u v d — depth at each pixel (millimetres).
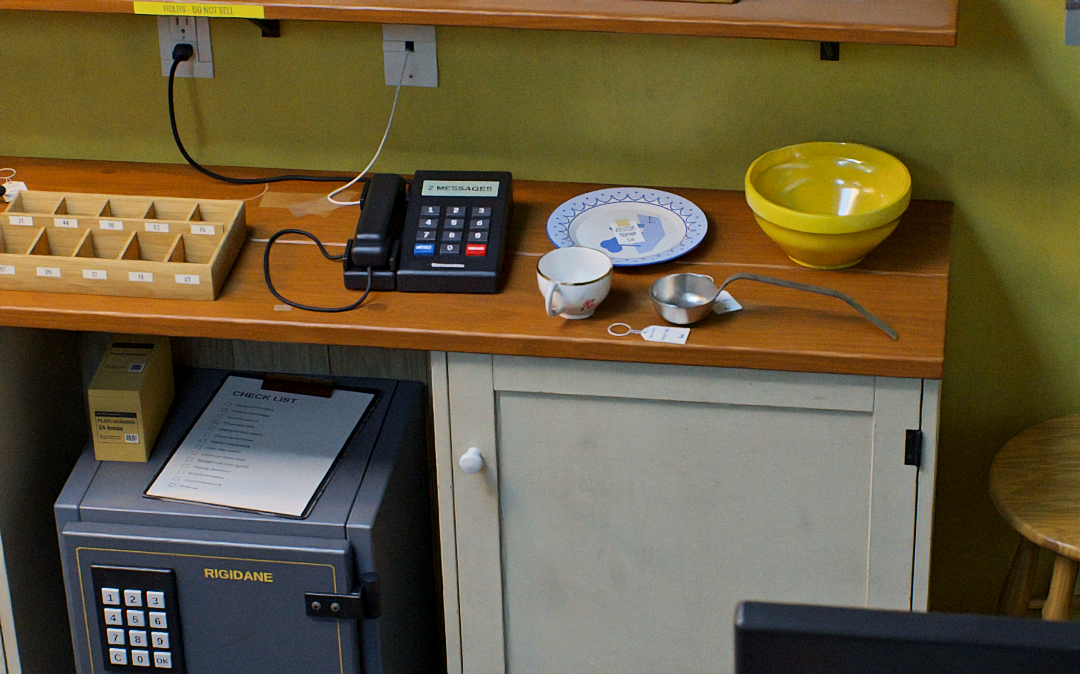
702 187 3772
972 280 3780
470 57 3728
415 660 4008
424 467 3997
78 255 3561
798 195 3647
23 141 3894
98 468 3793
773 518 3549
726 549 3583
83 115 3859
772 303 3495
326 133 3817
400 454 3819
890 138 3695
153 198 3667
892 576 3557
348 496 3717
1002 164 3689
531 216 3701
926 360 3378
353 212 3723
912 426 3443
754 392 3453
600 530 3597
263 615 3713
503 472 3575
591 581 3639
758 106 3700
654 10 3394
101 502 3720
